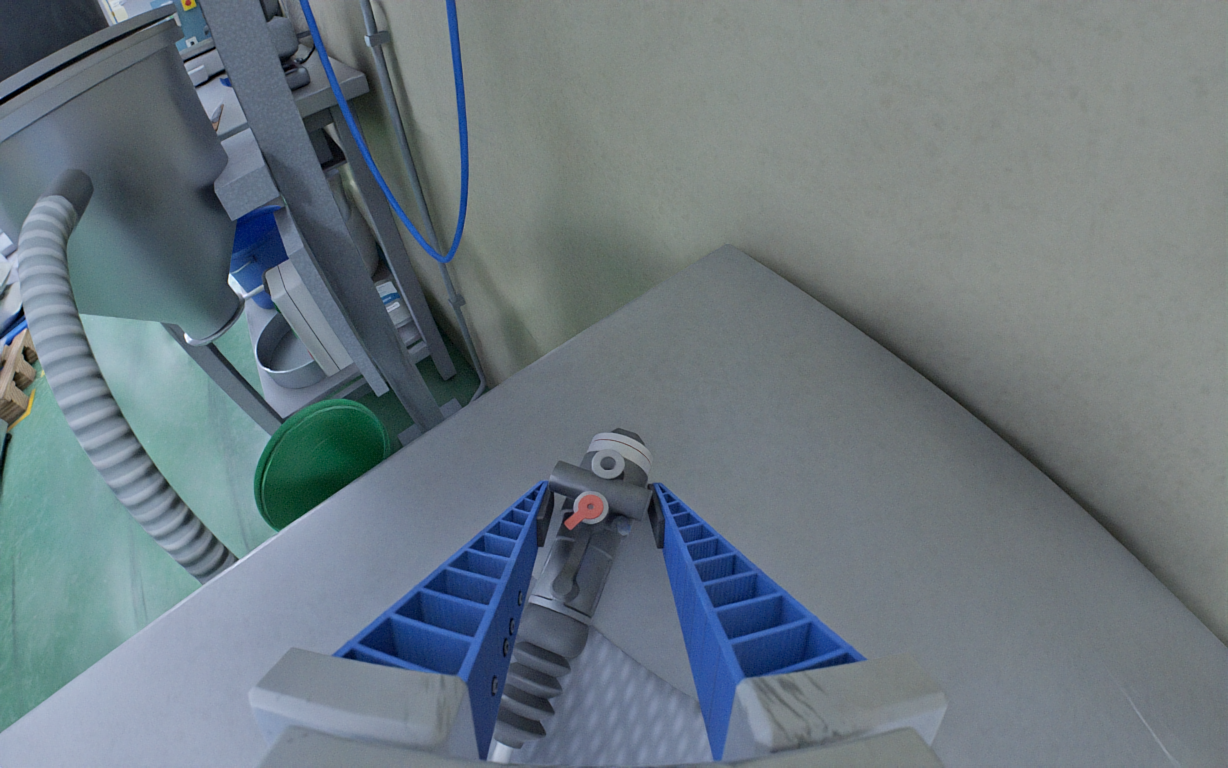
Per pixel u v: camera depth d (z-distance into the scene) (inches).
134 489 7.68
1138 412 4.85
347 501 6.26
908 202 6.85
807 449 6.89
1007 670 4.46
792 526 6.11
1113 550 5.27
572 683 4.83
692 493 6.47
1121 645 4.26
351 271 23.07
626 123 11.33
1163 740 3.16
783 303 8.99
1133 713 3.57
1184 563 4.59
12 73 6.24
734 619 2.90
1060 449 6.36
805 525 6.11
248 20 12.19
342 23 26.02
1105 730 3.55
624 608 5.45
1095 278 4.77
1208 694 3.31
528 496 5.42
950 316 7.26
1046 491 6.14
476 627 2.81
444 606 2.87
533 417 7.29
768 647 2.54
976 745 3.92
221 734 3.88
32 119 6.56
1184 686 3.53
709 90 8.77
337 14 25.93
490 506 6.32
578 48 10.92
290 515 32.16
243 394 33.00
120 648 4.26
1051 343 5.82
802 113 7.49
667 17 8.34
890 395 7.53
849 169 7.42
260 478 29.89
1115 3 2.82
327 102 24.41
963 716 4.19
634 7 8.77
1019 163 4.99
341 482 40.23
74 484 39.28
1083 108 3.85
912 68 5.50
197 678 4.28
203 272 15.30
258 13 12.29
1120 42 3.03
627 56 9.87
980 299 6.61
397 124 24.48
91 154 8.80
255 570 5.43
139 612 31.26
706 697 2.62
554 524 6.18
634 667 4.96
